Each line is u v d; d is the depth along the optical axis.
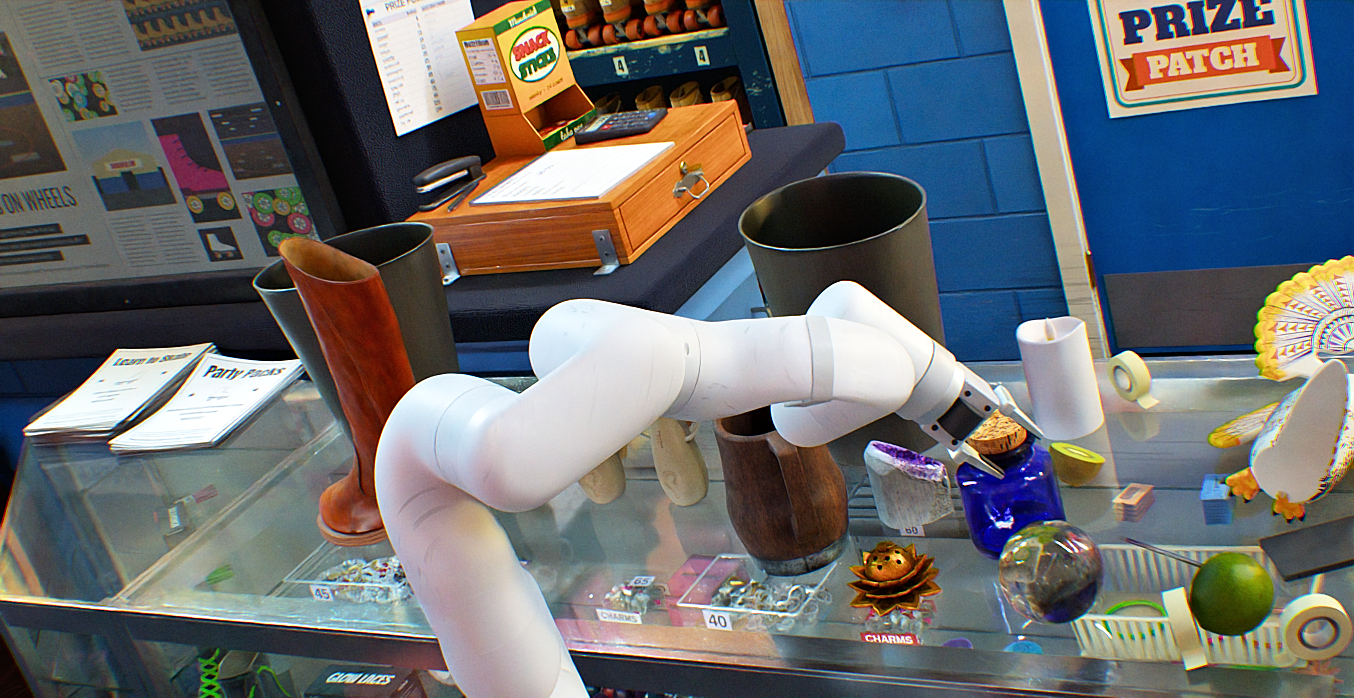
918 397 1.528
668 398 1.278
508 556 1.308
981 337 4.312
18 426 3.775
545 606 1.383
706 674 1.720
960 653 1.610
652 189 2.658
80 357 3.263
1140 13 3.709
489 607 1.295
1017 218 4.098
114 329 3.175
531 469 1.219
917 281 1.867
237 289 3.037
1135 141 3.859
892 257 1.830
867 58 4.088
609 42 4.476
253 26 2.704
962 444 1.593
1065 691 1.500
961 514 2.054
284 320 2.308
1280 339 1.648
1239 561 1.478
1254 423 1.752
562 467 1.234
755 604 2.018
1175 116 3.784
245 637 2.103
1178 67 3.726
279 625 2.051
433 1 2.965
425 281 2.293
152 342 3.125
